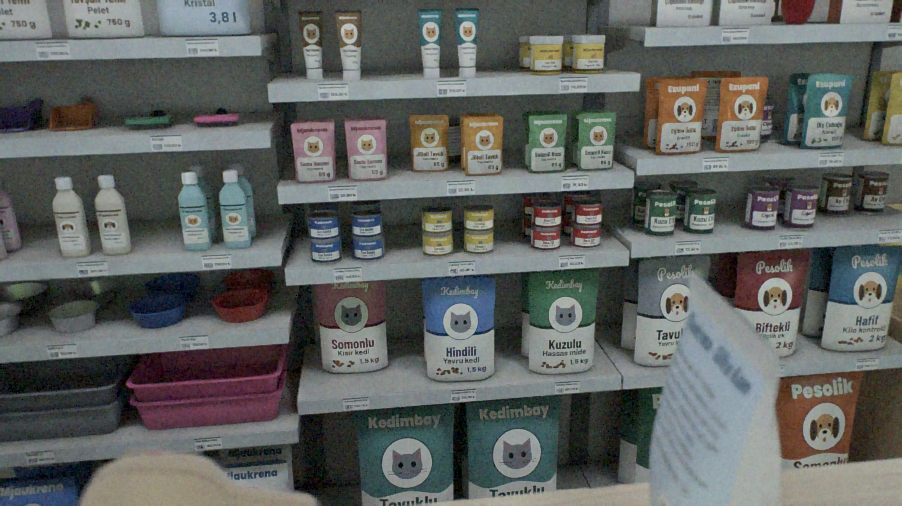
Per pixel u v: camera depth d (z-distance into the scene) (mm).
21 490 1869
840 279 1964
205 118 1640
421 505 832
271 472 1939
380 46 1906
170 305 1860
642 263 1882
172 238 1791
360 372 1953
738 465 590
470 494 2051
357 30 1594
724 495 604
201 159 1937
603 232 1950
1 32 1500
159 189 1948
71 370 2018
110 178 1623
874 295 1965
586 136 1723
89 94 1853
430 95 1622
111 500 474
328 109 1939
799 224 1867
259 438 1831
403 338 2154
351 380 1911
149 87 1865
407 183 1677
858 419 2427
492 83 1631
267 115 1840
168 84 1869
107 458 1796
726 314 641
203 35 1558
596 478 2305
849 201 2139
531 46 1672
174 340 1724
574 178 1724
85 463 1999
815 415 2078
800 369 1973
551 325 1870
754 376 580
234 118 1653
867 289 1961
